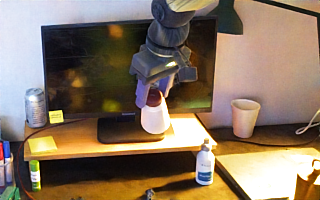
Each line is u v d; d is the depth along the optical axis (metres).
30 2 1.373
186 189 1.191
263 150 1.345
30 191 1.230
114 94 1.288
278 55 1.434
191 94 1.281
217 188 1.186
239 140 1.399
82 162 1.351
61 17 1.389
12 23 1.394
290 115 1.503
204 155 1.181
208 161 1.176
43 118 1.381
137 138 1.267
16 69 1.444
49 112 1.313
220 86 1.468
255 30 1.406
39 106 1.360
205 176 1.191
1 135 1.449
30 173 1.271
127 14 1.387
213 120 1.508
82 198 1.173
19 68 1.443
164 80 0.885
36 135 1.350
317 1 1.378
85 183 1.248
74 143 1.289
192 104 1.291
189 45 1.233
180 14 0.729
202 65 1.251
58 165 1.344
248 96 1.480
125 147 1.249
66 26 1.226
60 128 1.382
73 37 1.235
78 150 1.251
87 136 1.323
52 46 1.246
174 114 1.419
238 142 1.398
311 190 0.870
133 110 1.303
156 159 1.339
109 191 1.206
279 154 1.282
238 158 1.277
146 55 0.815
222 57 1.435
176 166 1.296
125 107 1.301
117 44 1.238
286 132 1.436
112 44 1.239
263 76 1.457
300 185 0.889
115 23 1.219
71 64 1.262
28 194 1.209
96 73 1.269
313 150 1.290
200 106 1.293
